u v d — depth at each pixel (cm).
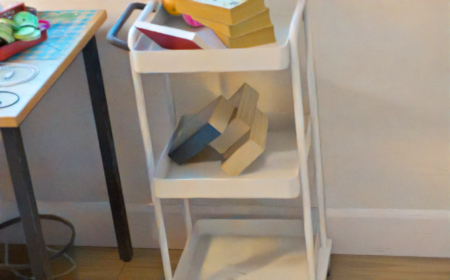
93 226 307.2
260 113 263.2
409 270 284.1
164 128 288.7
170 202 299.9
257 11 236.3
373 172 282.0
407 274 282.6
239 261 279.9
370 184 283.9
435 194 281.3
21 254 310.5
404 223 285.4
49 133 297.1
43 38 255.1
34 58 246.3
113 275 296.0
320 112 276.7
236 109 256.2
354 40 265.2
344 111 275.2
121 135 292.5
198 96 281.8
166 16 261.6
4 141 227.1
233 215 295.4
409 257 289.5
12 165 229.6
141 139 291.8
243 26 236.8
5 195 310.6
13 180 231.5
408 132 274.3
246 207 294.5
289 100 276.9
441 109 269.3
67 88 288.9
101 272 298.0
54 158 300.8
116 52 280.5
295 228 287.2
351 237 291.0
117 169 289.1
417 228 285.3
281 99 277.2
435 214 282.9
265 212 293.3
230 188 244.8
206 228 292.2
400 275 282.5
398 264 287.1
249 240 288.4
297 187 243.0
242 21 236.2
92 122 292.4
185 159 260.3
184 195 247.8
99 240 309.1
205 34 250.8
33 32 248.7
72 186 304.1
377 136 276.7
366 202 286.8
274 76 274.5
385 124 274.5
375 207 287.0
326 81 272.1
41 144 299.4
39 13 273.4
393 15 260.0
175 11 255.9
